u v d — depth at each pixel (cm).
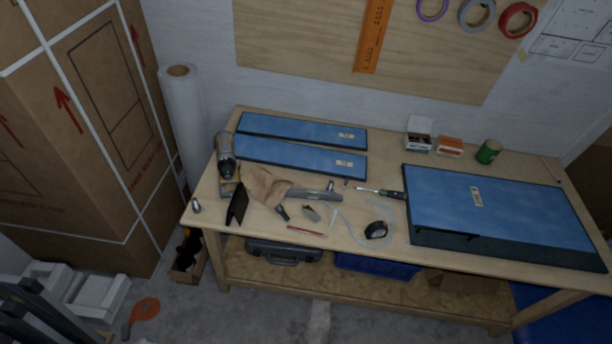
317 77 134.1
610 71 118.2
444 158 142.4
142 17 118.6
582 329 175.3
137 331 150.7
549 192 132.7
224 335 153.7
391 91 134.7
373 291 154.3
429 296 155.8
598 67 117.7
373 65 122.9
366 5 105.8
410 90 133.2
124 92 115.4
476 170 139.4
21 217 125.0
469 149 148.6
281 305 166.2
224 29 125.0
